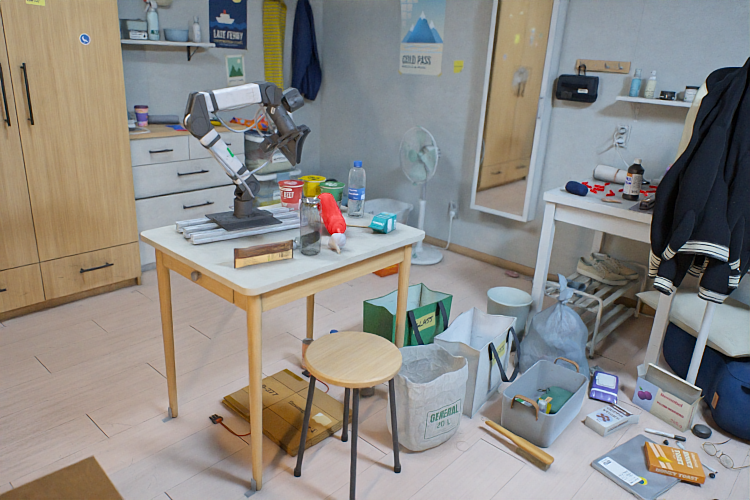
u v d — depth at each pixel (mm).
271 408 2142
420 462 1948
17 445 1926
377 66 4109
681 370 2518
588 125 3176
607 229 2453
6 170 2543
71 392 2222
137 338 2640
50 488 1173
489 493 1828
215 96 1745
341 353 1732
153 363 2447
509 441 2077
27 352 2479
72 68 2633
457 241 3958
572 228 3368
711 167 1871
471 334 2502
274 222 1916
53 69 2576
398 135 4114
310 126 4576
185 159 3346
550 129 3330
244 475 1848
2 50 2415
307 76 4282
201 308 2965
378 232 2001
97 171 2840
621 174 2792
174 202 3322
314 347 1757
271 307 1624
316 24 4352
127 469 1846
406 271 2061
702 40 2723
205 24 3687
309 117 4543
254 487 1774
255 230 1899
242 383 2339
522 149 3344
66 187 2751
